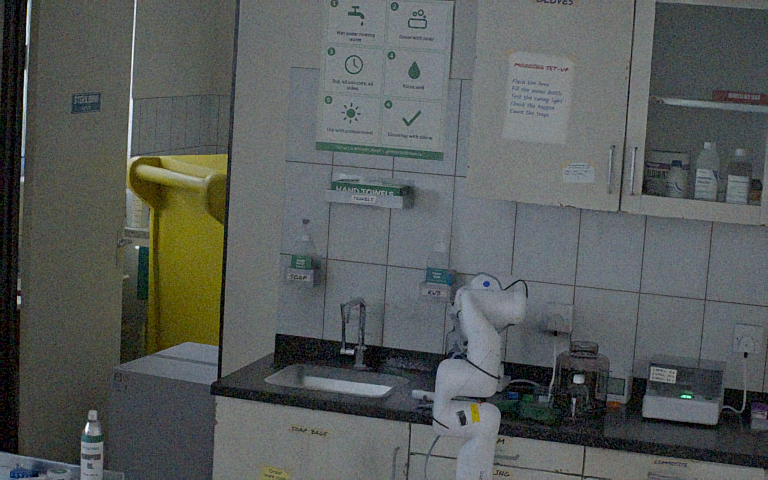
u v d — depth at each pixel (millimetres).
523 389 4609
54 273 5547
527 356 4686
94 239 5868
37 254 5395
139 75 8000
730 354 4501
